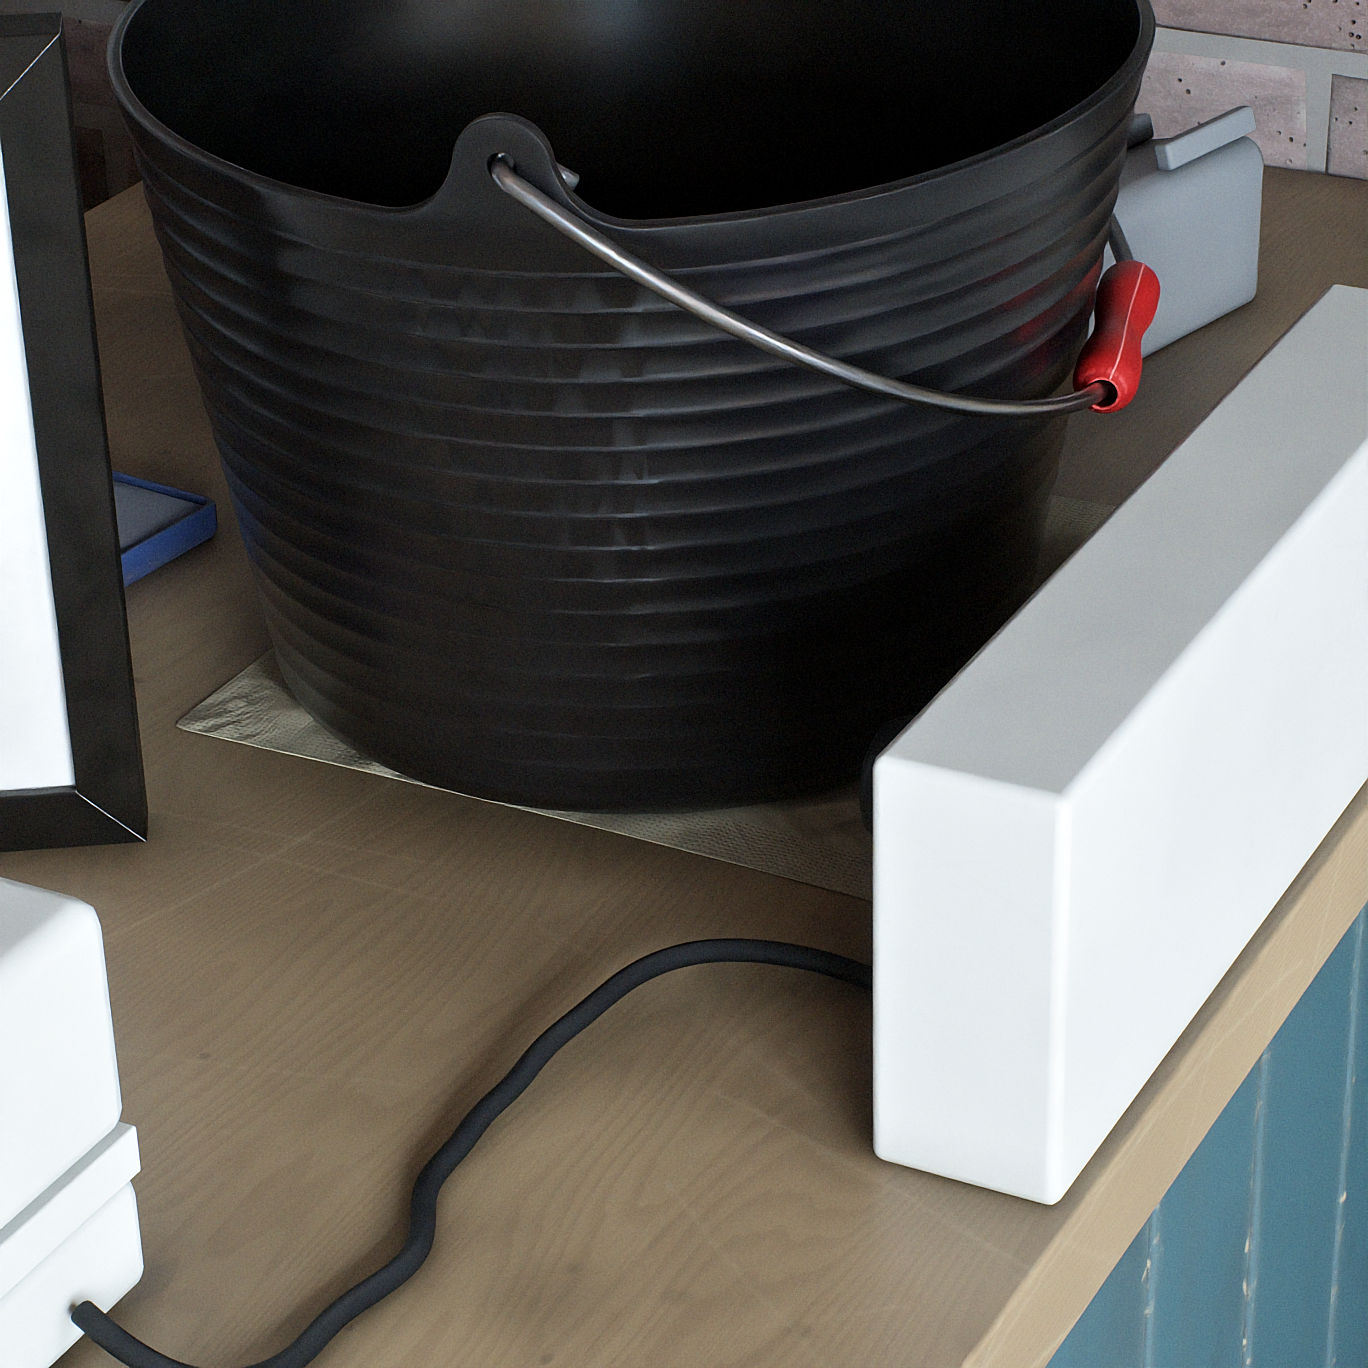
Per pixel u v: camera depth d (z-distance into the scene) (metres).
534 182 1.067
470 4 1.364
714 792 1.207
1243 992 1.136
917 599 1.196
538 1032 1.118
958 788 0.986
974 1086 1.028
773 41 1.373
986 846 0.990
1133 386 1.199
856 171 1.374
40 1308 0.963
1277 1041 1.325
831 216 1.085
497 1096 1.074
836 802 1.230
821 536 1.157
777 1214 1.037
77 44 2.020
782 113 1.380
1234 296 1.573
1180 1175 1.253
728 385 1.112
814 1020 1.121
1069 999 1.006
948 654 1.225
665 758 1.196
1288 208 1.683
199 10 1.282
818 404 1.126
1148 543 1.102
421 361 1.116
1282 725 1.133
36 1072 0.939
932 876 1.003
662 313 1.093
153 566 1.386
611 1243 1.027
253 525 1.231
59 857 1.212
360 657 1.211
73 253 1.120
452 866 1.202
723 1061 1.103
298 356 1.143
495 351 1.106
